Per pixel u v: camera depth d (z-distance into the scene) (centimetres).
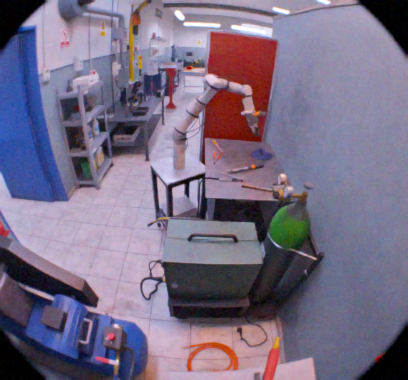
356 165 73.9
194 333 131.1
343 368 52.4
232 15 767.8
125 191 250.9
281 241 98.1
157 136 375.0
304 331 95.8
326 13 73.3
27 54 119.2
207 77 120.7
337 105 84.8
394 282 44.4
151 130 336.7
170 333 129.7
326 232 95.3
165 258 98.5
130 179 270.3
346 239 77.9
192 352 118.0
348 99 75.2
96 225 204.9
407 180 44.8
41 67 137.2
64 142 210.2
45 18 111.0
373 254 58.8
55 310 60.9
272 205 180.7
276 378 28.4
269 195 129.7
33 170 194.3
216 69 156.2
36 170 194.5
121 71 351.8
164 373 104.0
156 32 552.0
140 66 286.6
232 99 172.0
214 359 115.2
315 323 87.5
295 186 136.9
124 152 325.3
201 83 810.1
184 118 137.4
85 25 185.5
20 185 207.2
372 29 45.8
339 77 79.0
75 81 191.4
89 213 217.1
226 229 115.5
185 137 153.8
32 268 67.2
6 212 198.5
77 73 206.8
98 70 260.5
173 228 113.9
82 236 191.3
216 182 136.8
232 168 151.0
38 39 116.3
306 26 99.2
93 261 170.9
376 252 57.3
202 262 98.2
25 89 140.9
